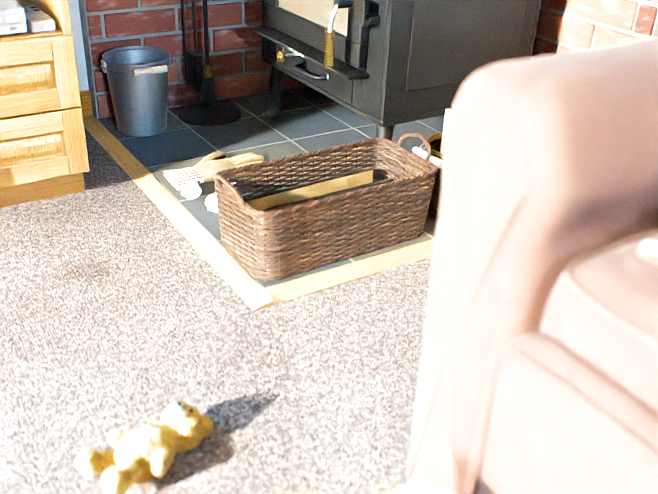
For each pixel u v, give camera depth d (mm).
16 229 1664
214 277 1528
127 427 1153
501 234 734
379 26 1697
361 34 1723
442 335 853
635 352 645
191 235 1663
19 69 1594
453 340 836
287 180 1659
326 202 1470
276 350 1331
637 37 1811
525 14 1868
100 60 2148
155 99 2079
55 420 1160
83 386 1229
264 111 2339
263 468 1093
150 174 1911
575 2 1933
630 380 651
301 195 1648
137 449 1036
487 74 719
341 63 1832
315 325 1400
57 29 1646
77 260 1563
